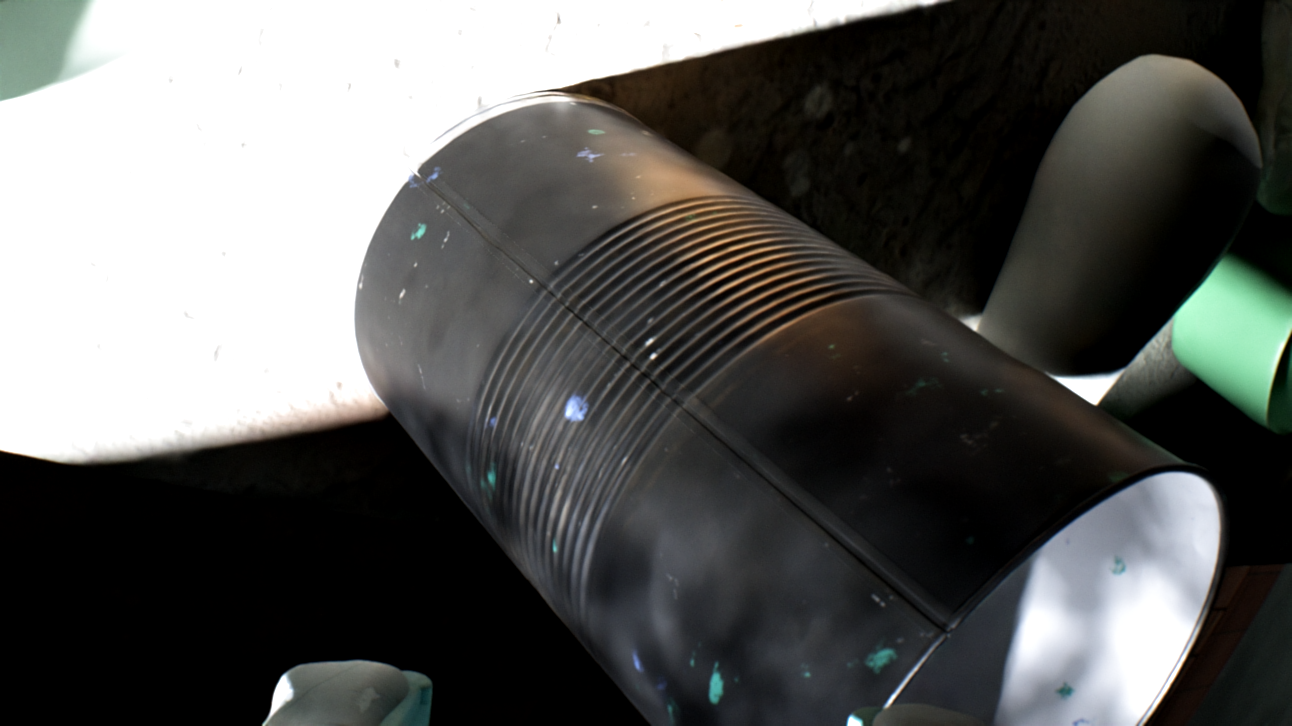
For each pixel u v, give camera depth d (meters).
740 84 0.385
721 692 0.205
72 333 0.330
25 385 0.329
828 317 0.244
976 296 0.454
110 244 0.327
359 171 0.347
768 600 0.203
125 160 0.323
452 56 0.348
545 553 0.261
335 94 0.339
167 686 1.354
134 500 1.275
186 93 0.324
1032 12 0.426
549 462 0.262
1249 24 0.485
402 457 0.377
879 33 0.401
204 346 0.344
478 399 0.289
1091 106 0.410
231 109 0.330
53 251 0.322
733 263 0.267
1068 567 0.252
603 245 0.286
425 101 0.349
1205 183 0.377
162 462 0.349
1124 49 0.452
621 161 0.316
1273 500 0.615
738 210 0.292
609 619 0.238
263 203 0.340
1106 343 0.402
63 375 0.332
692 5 0.341
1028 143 0.443
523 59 0.356
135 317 0.335
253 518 1.332
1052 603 0.253
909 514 0.195
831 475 0.210
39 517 1.242
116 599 1.299
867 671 0.181
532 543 0.268
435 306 0.312
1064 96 0.444
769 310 0.250
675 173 0.310
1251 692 2.659
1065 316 0.406
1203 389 0.548
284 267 0.347
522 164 0.325
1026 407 0.209
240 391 0.352
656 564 0.227
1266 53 0.476
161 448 0.348
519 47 0.355
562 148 0.326
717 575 0.214
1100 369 0.407
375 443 0.372
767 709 0.195
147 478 0.352
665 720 0.224
